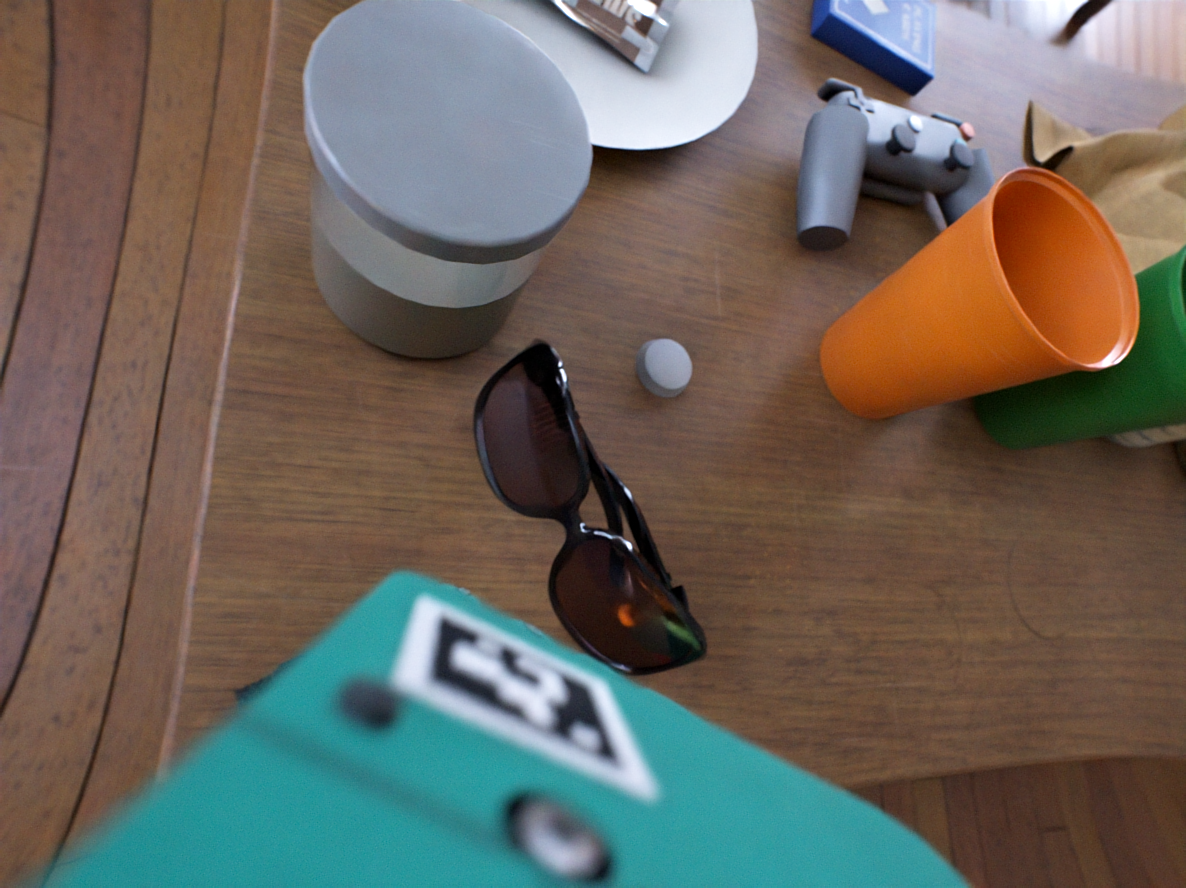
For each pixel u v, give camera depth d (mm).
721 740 83
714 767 71
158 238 667
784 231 383
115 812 552
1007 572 390
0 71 657
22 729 545
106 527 592
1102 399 342
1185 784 1075
